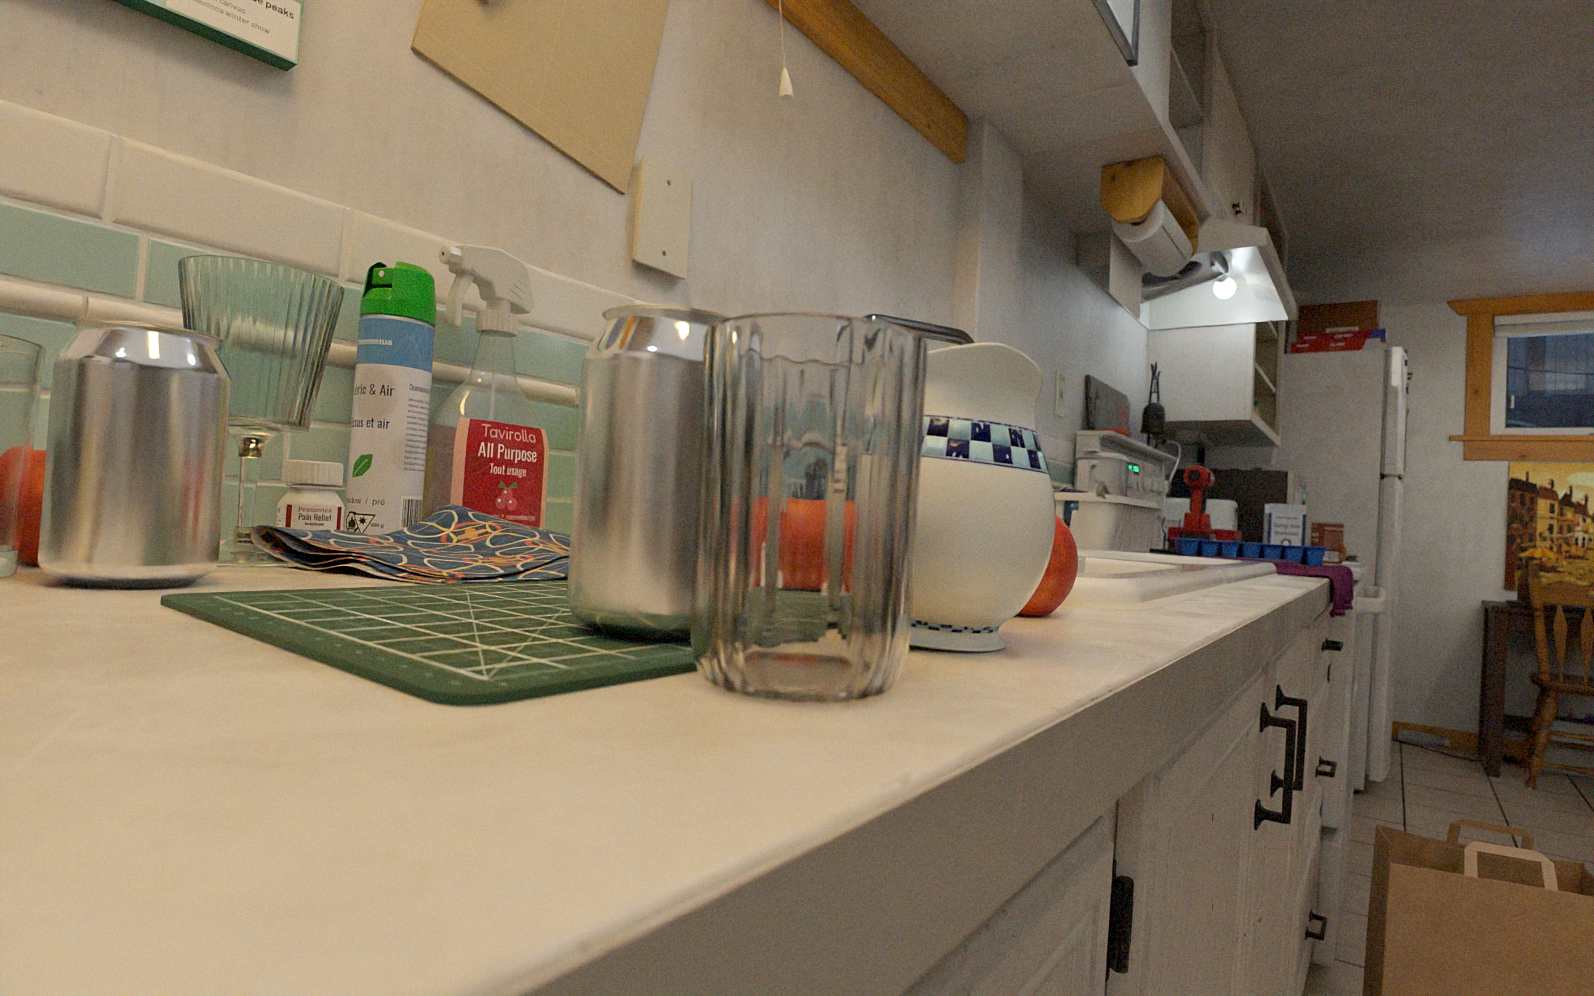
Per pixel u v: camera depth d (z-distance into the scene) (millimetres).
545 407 824
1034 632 388
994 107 1513
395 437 626
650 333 276
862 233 1305
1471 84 2131
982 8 1219
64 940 83
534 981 87
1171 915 510
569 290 841
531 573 482
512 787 139
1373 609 1768
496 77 769
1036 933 283
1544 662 3310
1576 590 3225
